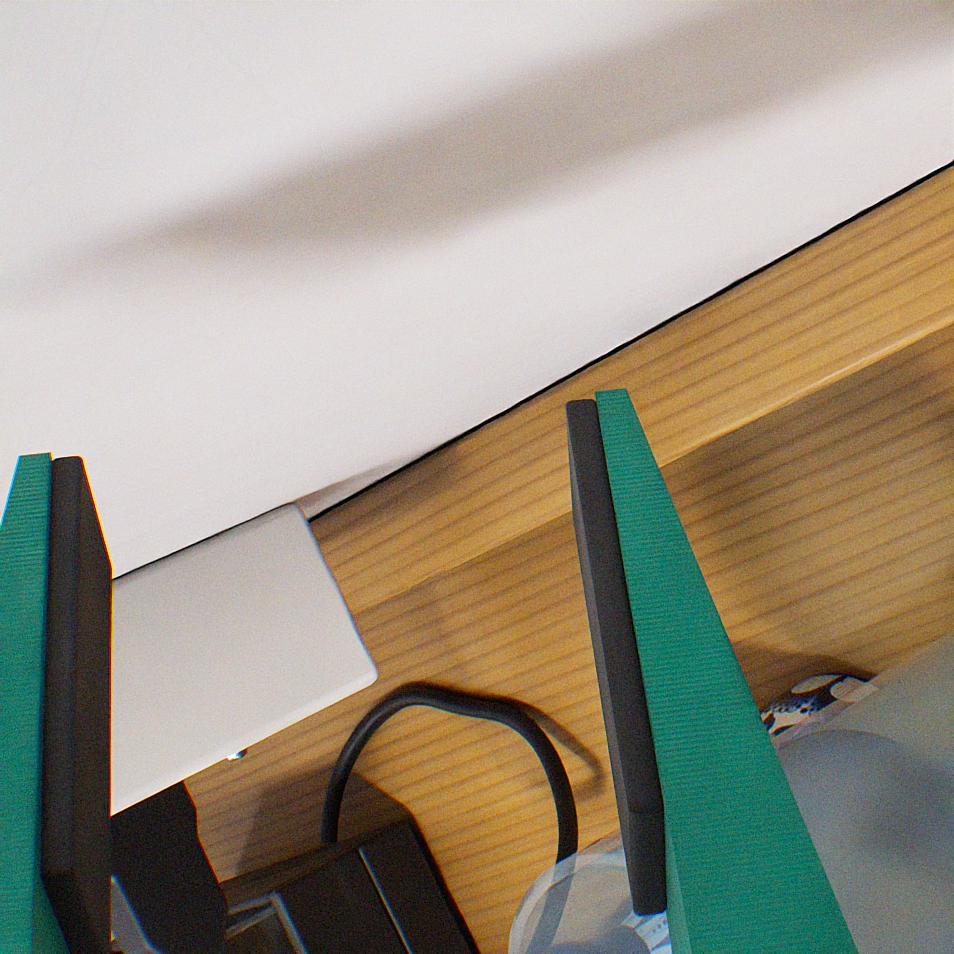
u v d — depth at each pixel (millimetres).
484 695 751
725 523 659
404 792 794
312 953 751
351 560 690
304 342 282
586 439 159
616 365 596
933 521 610
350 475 590
